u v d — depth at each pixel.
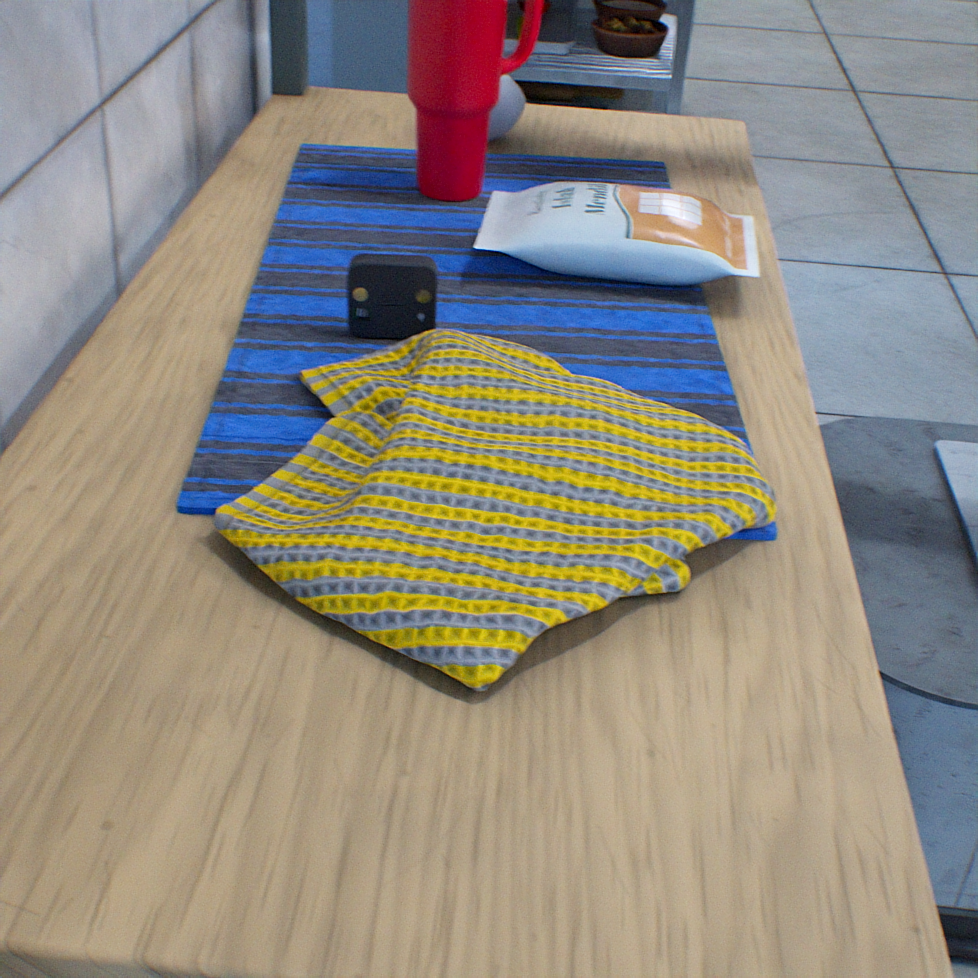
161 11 0.988
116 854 0.495
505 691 0.581
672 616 0.631
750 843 0.515
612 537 0.637
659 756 0.552
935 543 1.272
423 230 1.000
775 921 0.485
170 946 0.462
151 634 0.601
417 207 1.038
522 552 0.626
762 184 2.952
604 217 0.913
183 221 1.002
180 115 1.060
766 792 0.538
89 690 0.568
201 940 0.465
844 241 2.697
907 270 2.591
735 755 0.555
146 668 0.582
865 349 2.290
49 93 0.794
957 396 2.164
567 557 0.623
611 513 0.653
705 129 1.252
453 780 0.535
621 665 0.600
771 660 0.608
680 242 0.900
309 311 0.875
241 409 0.764
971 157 3.183
